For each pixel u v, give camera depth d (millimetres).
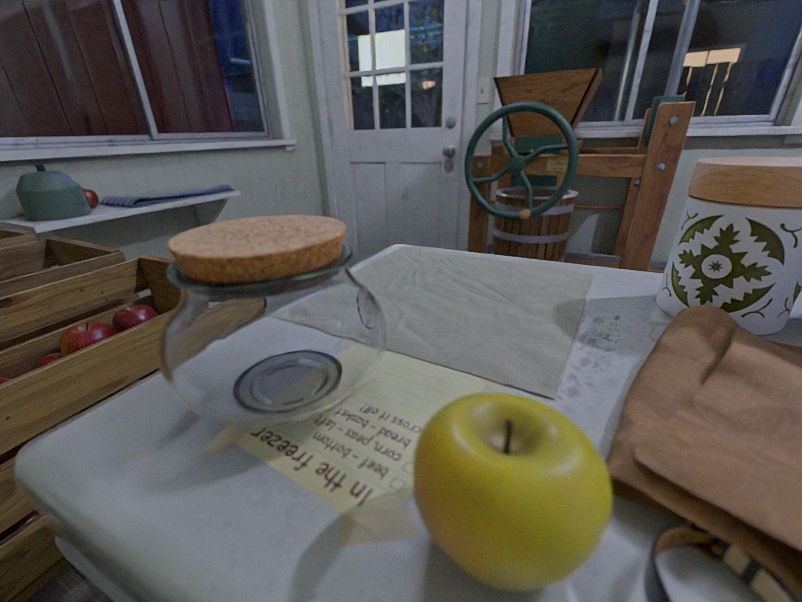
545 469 124
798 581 141
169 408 257
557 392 261
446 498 129
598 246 1906
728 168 294
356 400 258
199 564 163
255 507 187
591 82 1295
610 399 253
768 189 278
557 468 125
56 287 625
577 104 1348
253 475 204
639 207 1277
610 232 1855
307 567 160
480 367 288
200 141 1801
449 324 354
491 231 2126
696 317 301
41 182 1122
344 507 185
